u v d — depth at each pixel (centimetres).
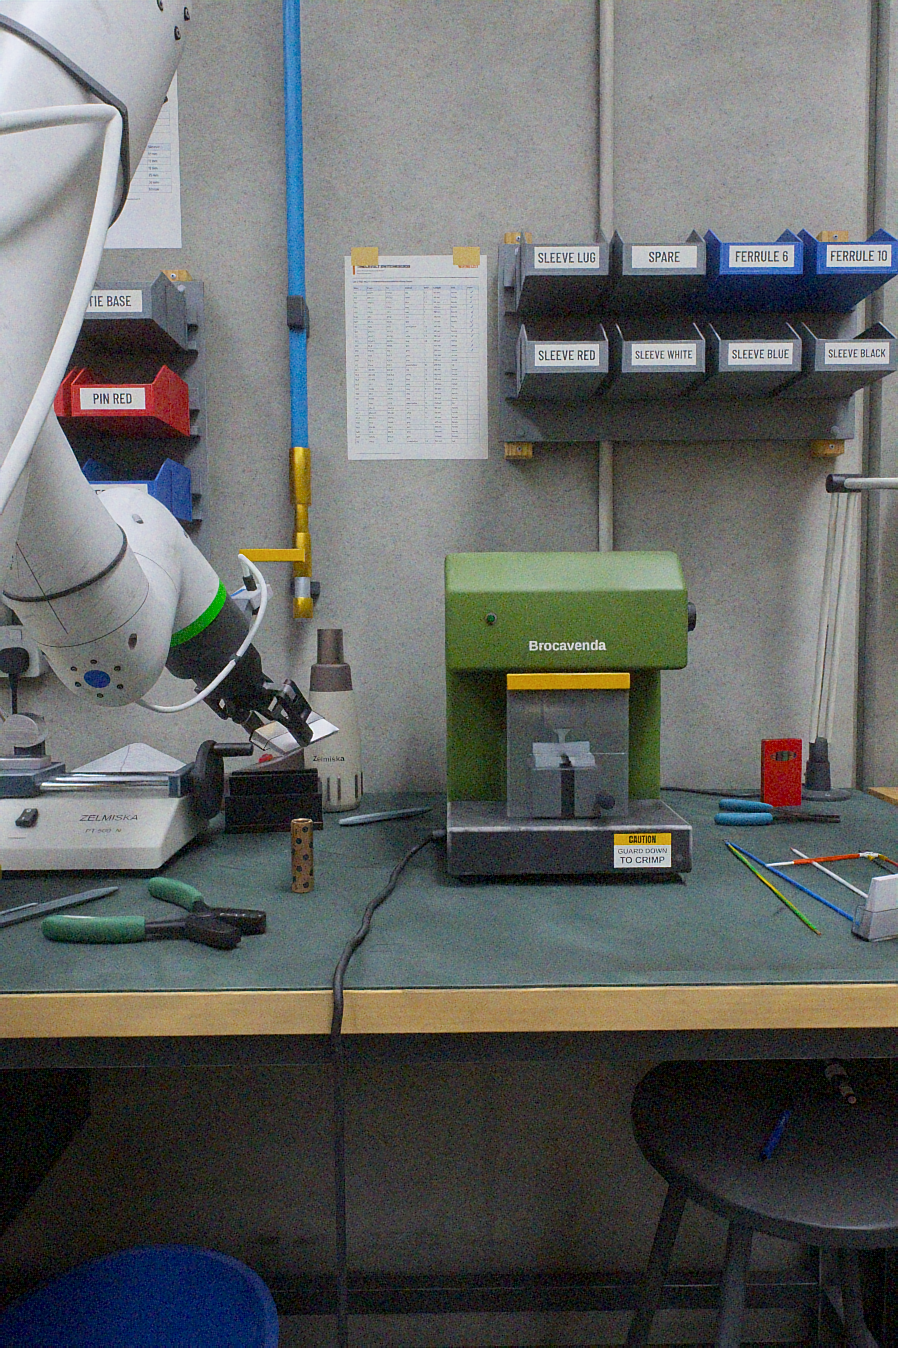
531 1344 142.3
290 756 122.1
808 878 88.9
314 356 132.3
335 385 132.6
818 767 128.0
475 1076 139.5
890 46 130.2
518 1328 142.1
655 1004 63.7
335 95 130.0
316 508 133.7
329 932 74.7
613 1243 141.4
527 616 86.9
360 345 132.2
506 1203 140.8
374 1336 142.0
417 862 95.9
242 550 127.0
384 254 131.5
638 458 133.7
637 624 87.0
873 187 132.8
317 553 134.2
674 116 130.6
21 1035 63.5
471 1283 136.7
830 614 135.4
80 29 37.0
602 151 128.8
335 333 132.1
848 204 131.6
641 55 130.0
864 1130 86.8
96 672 73.5
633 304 123.0
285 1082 139.3
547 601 86.8
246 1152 140.0
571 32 129.7
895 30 130.1
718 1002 63.8
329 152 130.5
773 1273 138.3
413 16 129.4
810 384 119.9
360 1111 139.7
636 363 112.4
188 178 130.6
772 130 130.8
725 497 134.1
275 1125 139.7
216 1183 140.2
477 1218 140.9
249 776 109.7
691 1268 141.7
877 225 132.6
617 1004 63.7
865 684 137.2
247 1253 141.0
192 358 128.5
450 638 87.1
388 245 131.4
